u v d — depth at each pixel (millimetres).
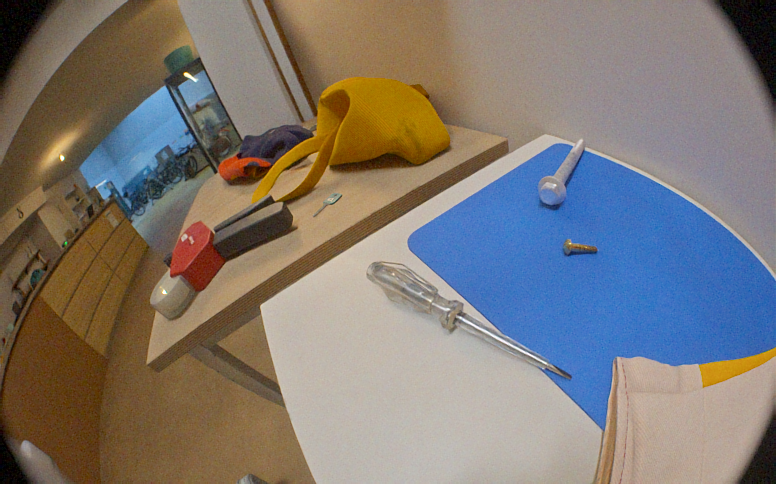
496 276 158
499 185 224
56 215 2086
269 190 467
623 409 67
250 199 472
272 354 169
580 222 163
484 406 109
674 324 85
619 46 121
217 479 710
